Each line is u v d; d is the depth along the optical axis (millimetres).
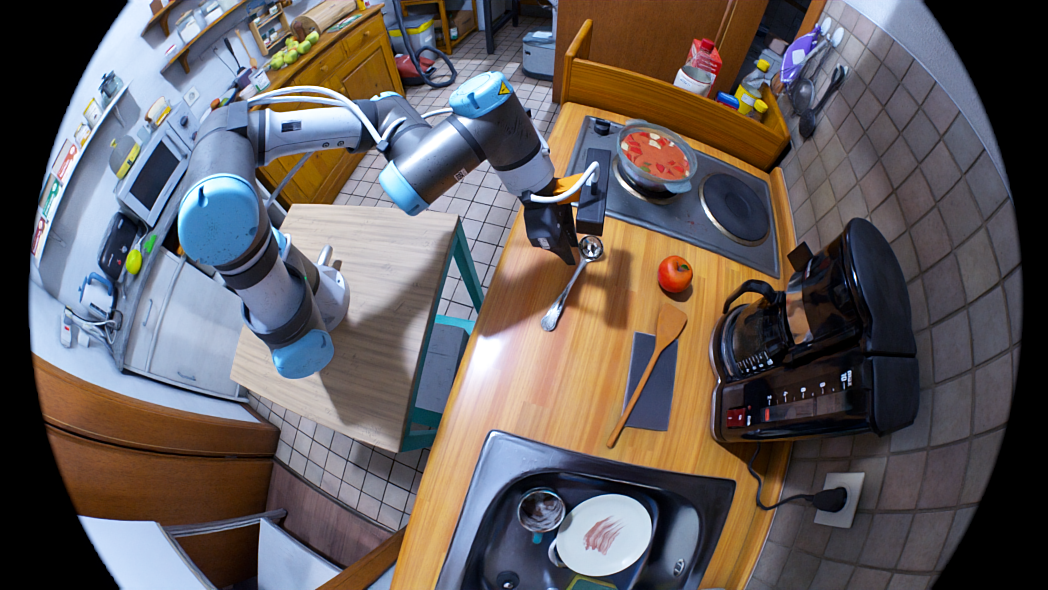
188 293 802
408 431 502
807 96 442
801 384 262
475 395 481
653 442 453
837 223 396
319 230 602
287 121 229
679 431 457
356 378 497
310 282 444
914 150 162
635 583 466
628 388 477
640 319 523
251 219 174
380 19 1268
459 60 2205
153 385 599
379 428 469
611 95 671
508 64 2155
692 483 423
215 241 158
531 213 397
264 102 219
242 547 794
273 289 260
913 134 153
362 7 1139
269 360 502
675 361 490
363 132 291
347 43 1161
